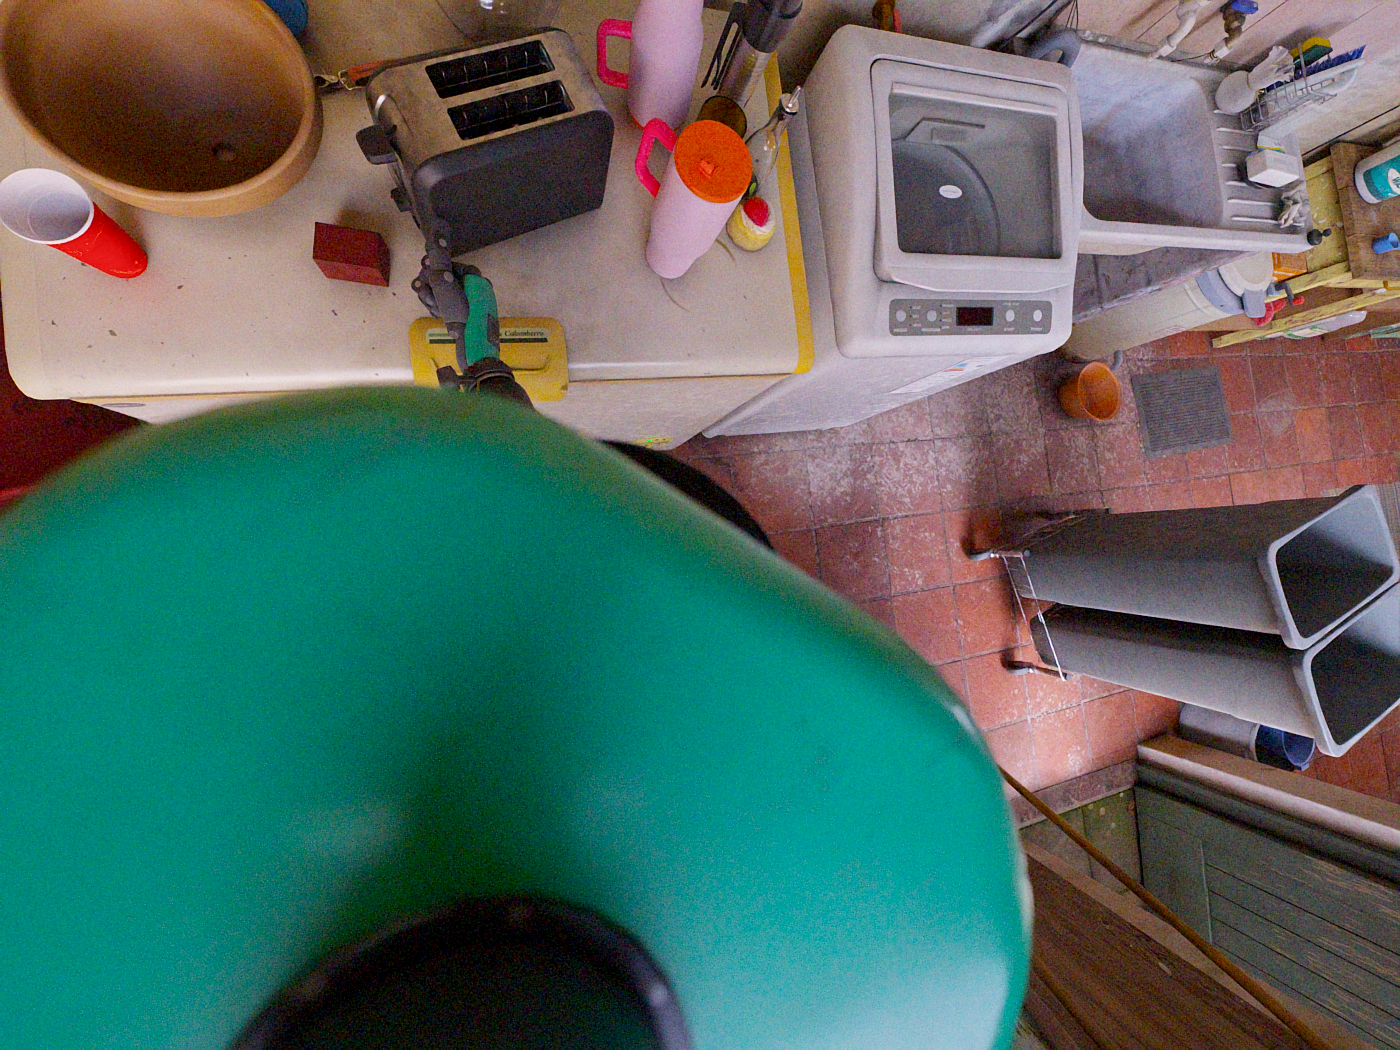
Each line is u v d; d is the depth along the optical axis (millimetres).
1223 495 2524
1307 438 2741
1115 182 1441
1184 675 1515
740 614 87
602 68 769
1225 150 1308
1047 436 2235
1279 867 1786
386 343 713
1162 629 1598
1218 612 1384
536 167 644
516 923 72
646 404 1051
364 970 67
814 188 998
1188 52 1251
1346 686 1432
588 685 79
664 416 1186
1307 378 2779
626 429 1285
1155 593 1513
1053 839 2091
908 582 1986
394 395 78
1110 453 2333
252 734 67
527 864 75
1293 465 2696
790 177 909
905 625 1969
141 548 65
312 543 70
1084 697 2189
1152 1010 1076
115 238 584
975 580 2077
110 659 64
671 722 82
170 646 65
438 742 73
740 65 770
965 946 94
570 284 789
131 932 62
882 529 1973
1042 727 2115
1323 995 1703
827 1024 86
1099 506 2291
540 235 781
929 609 2004
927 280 917
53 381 617
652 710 82
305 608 70
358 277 692
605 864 78
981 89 940
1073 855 2114
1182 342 2520
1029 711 2106
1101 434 2325
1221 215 1291
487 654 75
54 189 554
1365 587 1368
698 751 83
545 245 782
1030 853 1664
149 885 63
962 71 935
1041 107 975
